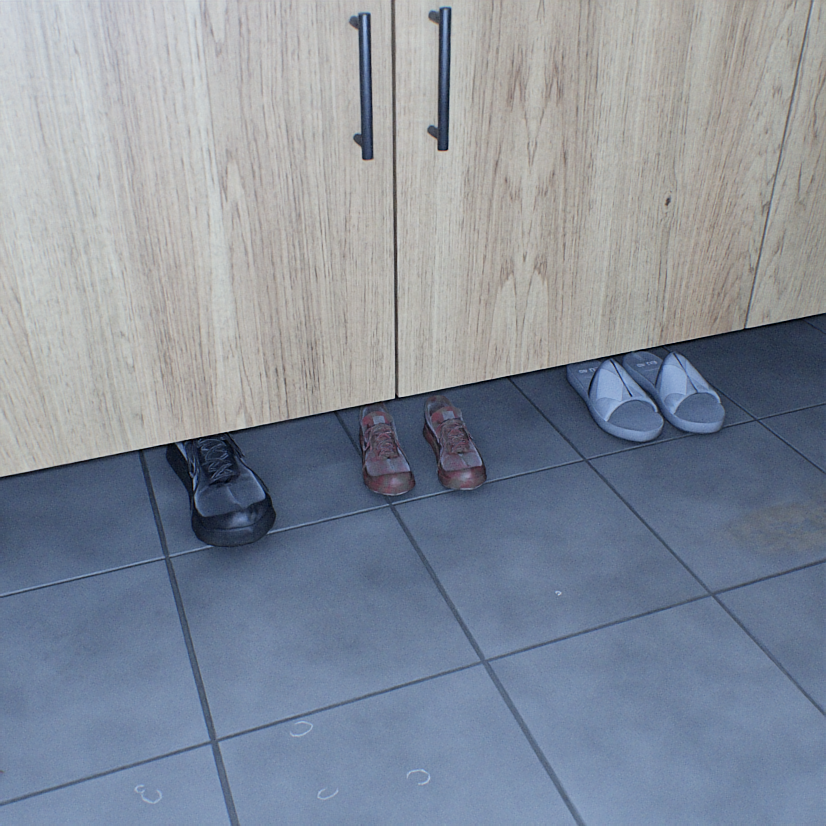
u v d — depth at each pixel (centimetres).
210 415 105.8
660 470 135.7
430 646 107.2
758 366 161.1
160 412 103.4
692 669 104.2
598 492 131.4
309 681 102.9
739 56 107.1
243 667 104.6
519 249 109.4
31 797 90.9
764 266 124.3
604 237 112.9
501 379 157.7
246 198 94.9
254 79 89.4
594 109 103.9
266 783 92.1
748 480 133.6
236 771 93.3
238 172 93.3
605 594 114.2
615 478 134.1
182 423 105.1
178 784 92.0
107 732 97.3
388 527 125.1
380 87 94.1
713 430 142.4
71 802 90.4
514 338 115.6
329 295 103.6
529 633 108.8
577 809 89.6
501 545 121.9
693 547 121.5
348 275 103.3
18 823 88.5
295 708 99.8
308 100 92.2
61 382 97.6
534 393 153.8
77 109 85.3
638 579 116.4
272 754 95.0
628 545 121.8
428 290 107.8
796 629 109.2
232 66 88.2
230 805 90.3
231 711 99.5
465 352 114.0
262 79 89.7
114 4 82.1
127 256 93.5
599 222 111.5
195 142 90.4
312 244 99.9
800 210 121.7
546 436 143.2
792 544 121.7
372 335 108.1
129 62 84.9
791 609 111.9
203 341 101.0
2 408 96.8
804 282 128.3
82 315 94.9
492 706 100.0
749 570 117.8
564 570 117.9
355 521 126.2
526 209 107.1
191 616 111.3
